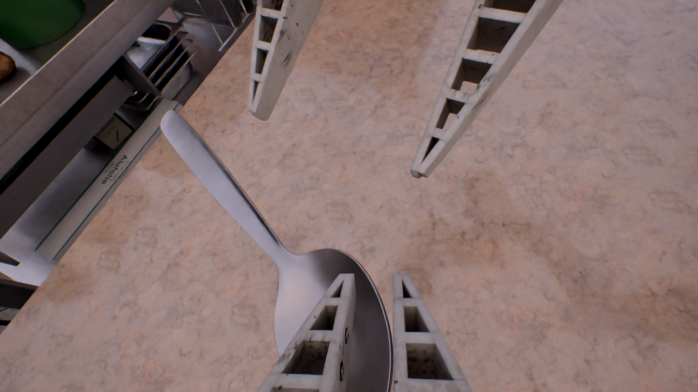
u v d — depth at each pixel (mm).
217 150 553
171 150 568
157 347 412
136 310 439
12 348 439
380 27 642
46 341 437
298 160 518
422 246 423
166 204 515
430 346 67
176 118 175
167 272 459
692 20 535
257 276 437
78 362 417
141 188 538
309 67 617
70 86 587
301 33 124
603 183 427
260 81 118
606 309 360
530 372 343
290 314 113
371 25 649
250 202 134
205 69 1037
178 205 511
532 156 461
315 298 112
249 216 134
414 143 501
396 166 486
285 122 560
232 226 479
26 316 459
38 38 550
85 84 608
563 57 538
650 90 484
